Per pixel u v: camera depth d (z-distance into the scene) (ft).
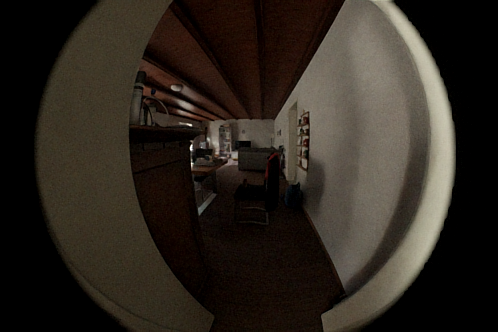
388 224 0.817
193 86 7.669
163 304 0.293
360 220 1.676
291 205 6.195
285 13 1.959
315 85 4.350
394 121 0.932
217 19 2.357
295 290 1.606
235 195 4.893
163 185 1.309
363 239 1.340
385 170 1.215
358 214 1.811
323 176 4.085
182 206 1.682
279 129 16.918
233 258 3.029
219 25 2.676
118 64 0.278
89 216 0.169
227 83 7.664
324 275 1.796
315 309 0.793
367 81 1.421
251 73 6.651
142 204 0.927
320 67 3.503
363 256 1.081
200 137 26.293
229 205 6.702
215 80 7.492
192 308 0.568
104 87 0.249
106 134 0.324
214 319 0.822
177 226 1.475
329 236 2.810
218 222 5.045
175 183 1.563
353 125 2.294
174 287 0.540
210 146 26.336
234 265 2.733
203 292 1.537
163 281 0.467
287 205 6.293
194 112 17.000
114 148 0.382
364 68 1.358
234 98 11.711
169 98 9.773
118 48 0.222
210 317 0.773
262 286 1.927
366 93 1.576
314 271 2.080
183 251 1.466
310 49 3.378
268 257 3.038
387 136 1.164
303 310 0.893
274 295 1.578
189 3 1.382
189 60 4.703
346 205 2.394
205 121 25.864
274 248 3.434
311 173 5.354
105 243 0.200
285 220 5.107
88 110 0.192
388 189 1.064
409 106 0.496
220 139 25.702
